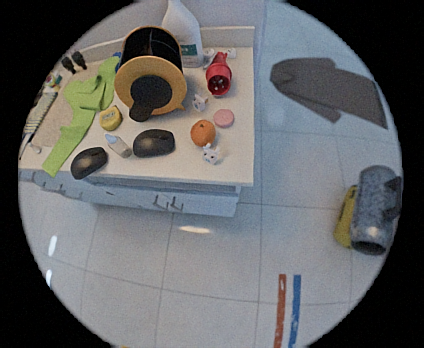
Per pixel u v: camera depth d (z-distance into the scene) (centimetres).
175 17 35.4
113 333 91.5
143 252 109.3
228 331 88.4
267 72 156.1
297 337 82.4
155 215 117.5
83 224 120.3
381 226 66.4
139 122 43.2
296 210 109.1
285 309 89.5
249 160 36.2
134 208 120.8
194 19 37.0
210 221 112.3
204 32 47.1
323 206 107.9
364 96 136.2
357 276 89.8
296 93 141.8
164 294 99.0
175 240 110.2
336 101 136.3
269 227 107.2
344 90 140.1
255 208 112.3
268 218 109.2
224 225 110.5
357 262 92.9
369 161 114.9
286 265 98.2
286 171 119.2
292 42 172.0
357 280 88.9
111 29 47.4
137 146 36.9
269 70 156.9
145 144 36.4
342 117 130.6
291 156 122.8
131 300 99.1
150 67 30.6
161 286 100.9
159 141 37.0
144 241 111.9
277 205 111.5
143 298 99.1
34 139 46.4
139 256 108.6
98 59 56.9
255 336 85.8
